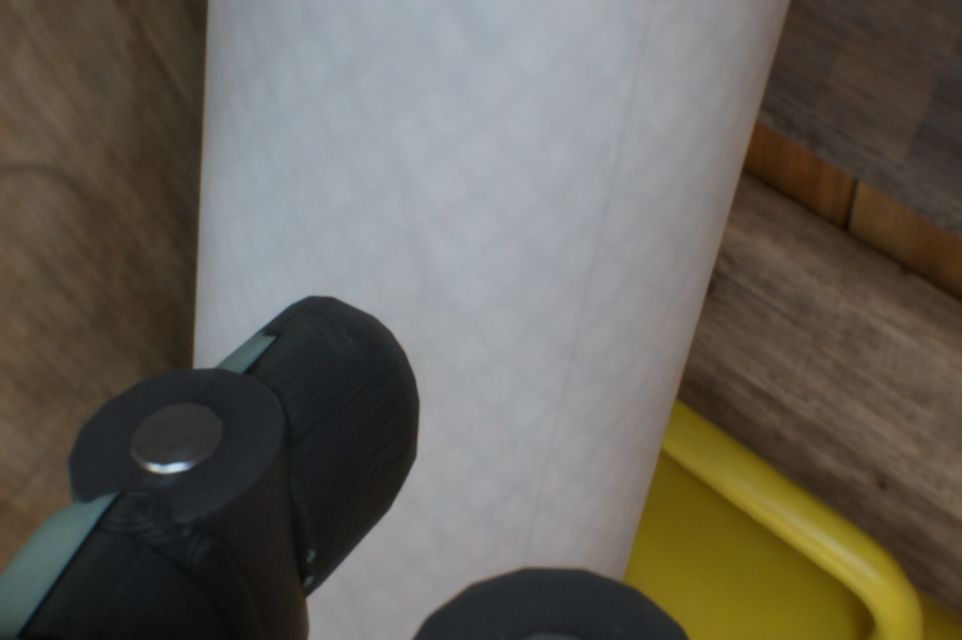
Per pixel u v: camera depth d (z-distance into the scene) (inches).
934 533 61.60
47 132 9.95
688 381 66.20
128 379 12.21
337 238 9.09
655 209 9.08
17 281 10.28
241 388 5.51
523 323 9.18
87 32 9.93
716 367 66.18
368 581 10.55
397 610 10.66
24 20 9.30
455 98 8.27
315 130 8.81
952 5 33.82
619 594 3.55
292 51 8.69
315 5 8.40
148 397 5.49
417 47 8.16
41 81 9.68
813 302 48.83
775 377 48.23
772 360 48.39
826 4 34.49
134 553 4.68
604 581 3.59
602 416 10.05
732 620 15.30
